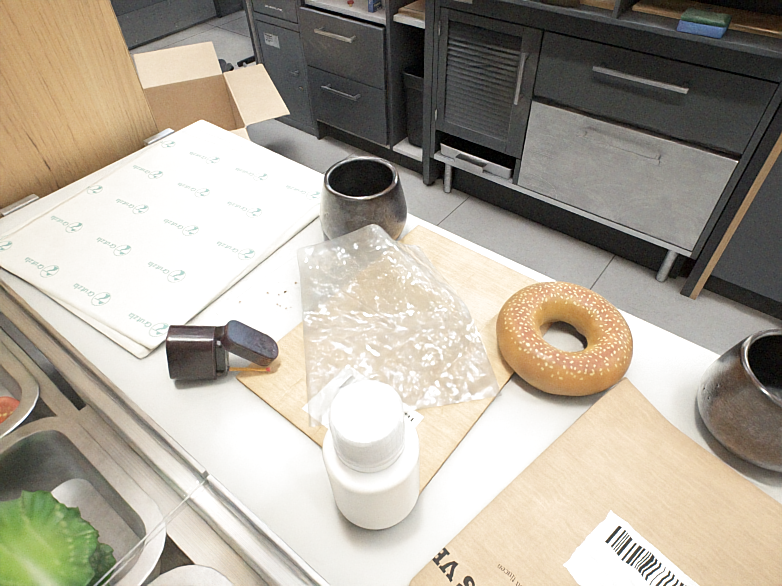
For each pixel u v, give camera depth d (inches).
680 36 46.46
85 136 24.43
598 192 66.00
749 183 54.58
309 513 13.28
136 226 21.35
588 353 14.93
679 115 54.85
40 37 21.34
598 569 12.08
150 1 127.60
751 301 64.85
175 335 14.87
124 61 24.35
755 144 52.02
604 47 55.58
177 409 15.51
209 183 23.36
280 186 23.05
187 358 15.09
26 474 16.40
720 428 13.47
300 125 98.20
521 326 15.44
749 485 13.34
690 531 12.61
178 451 13.56
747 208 56.14
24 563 14.00
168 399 15.76
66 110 23.30
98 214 21.99
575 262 71.97
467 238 76.11
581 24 55.68
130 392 15.98
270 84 81.92
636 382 15.73
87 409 16.74
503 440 14.53
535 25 58.78
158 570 15.07
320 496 13.58
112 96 24.61
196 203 22.34
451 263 19.36
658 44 52.25
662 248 67.58
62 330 17.80
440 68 70.00
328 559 12.51
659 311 65.38
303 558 12.54
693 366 16.07
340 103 86.25
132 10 125.25
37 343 16.92
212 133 26.84
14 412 16.60
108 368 16.63
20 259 20.12
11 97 21.45
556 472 13.72
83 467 16.87
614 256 72.59
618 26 53.56
